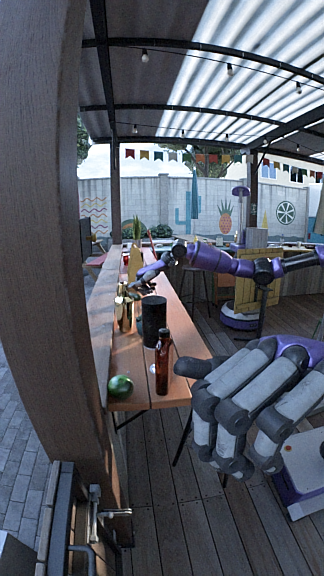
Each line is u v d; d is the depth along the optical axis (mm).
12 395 1852
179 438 1526
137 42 1149
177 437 1535
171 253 1268
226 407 193
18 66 233
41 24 209
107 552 582
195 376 289
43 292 348
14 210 305
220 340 2838
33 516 874
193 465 1300
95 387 522
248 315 2938
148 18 939
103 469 499
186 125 3057
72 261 391
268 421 163
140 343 1023
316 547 615
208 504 1021
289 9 683
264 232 2649
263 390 188
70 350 383
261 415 172
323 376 167
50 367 389
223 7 802
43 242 326
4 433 1436
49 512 305
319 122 2263
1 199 297
